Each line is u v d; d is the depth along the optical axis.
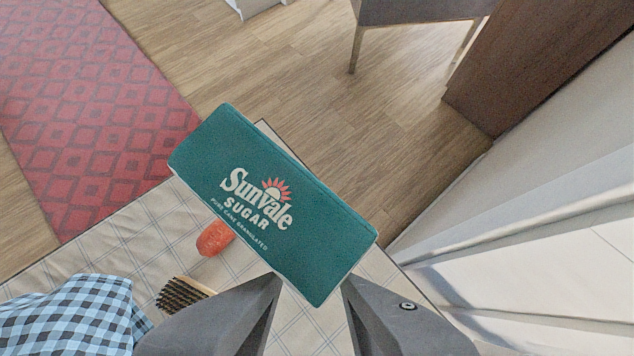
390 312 0.082
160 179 1.230
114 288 0.333
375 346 0.102
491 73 1.181
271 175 0.107
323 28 1.662
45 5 1.651
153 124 1.344
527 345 0.325
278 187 0.106
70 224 1.134
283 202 0.105
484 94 1.266
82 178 1.219
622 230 0.155
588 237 0.174
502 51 1.092
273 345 0.341
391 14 1.207
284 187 0.106
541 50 0.990
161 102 1.396
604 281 0.186
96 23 1.604
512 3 0.969
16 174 1.220
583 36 0.880
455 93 1.383
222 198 0.105
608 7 0.799
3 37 1.537
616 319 0.198
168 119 1.358
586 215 0.183
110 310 0.312
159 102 1.396
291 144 1.331
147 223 0.396
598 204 0.174
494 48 1.108
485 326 0.356
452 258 0.338
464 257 0.310
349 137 1.359
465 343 0.065
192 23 1.639
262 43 1.594
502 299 0.303
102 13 1.636
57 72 1.451
